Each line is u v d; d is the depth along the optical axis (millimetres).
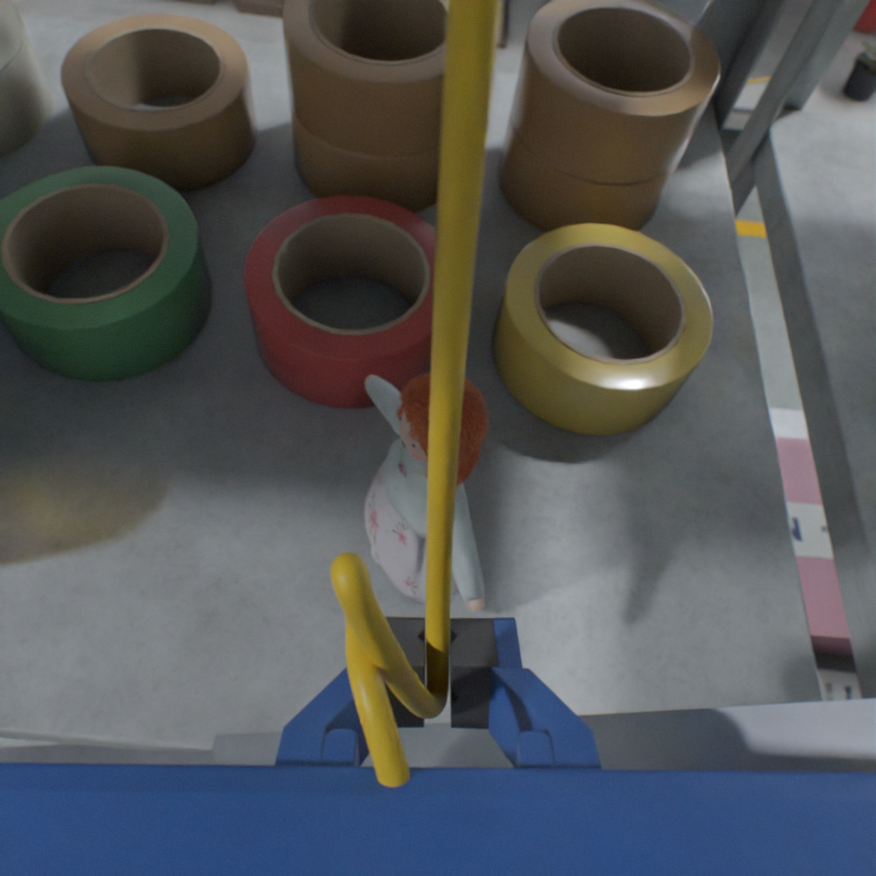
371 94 386
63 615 331
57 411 380
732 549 374
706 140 527
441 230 91
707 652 348
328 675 328
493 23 70
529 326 372
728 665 346
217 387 395
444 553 142
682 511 382
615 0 434
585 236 406
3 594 333
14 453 367
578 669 339
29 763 120
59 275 422
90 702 315
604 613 353
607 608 354
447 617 154
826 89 1730
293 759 128
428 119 408
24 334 361
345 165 431
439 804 111
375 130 405
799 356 465
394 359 362
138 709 315
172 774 117
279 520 361
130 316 355
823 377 436
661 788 114
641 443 400
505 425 398
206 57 469
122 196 396
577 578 360
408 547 292
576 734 132
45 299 355
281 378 392
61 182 393
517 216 475
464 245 92
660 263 401
